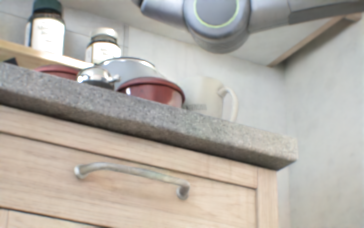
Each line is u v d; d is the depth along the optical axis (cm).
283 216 220.0
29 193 125.1
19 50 183.7
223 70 226.5
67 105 128.4
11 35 200.0
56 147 130.4
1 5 201.3
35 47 191.0
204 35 144.9
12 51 183.3
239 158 144.1
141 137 137.6
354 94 209.0
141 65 169.1
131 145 135.6
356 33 213.1
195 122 137.6
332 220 206.4
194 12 145.5
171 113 136.0
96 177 131.9
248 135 141.6
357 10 147.3
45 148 129.5
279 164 146.0
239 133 140.9
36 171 127.6
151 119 134.0
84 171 128.8
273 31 218.0
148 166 136.8
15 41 199.9
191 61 222.6
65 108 129.2
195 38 150.4
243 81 228.4
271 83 232.6
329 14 147.5
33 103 127.9
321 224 209.6
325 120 216.5
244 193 143.6
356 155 203.8
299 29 216.9
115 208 130.7
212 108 153.1
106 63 169.7
